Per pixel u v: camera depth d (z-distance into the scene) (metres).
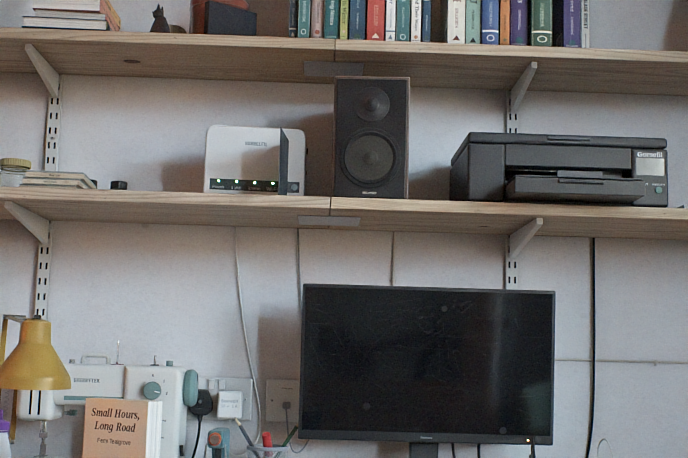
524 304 1.910
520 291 1.912
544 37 1.894
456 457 2.023
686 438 2.042
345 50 1.874
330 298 1.901
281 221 1.964
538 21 1.898
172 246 2.064
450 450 2.025
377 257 2.073
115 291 2.048
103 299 2.045
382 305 1.903
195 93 2.108
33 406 1.821
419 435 1.890
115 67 2.027
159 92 2.107
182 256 2.062
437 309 1.905
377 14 1.897
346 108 1.861
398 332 1.900
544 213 1.790
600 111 2.129
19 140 2.084
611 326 2.068
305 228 2.059
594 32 2.152
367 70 1.999
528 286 2.074
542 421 1.897
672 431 2.043
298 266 2.066
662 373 2.058
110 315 2.042
